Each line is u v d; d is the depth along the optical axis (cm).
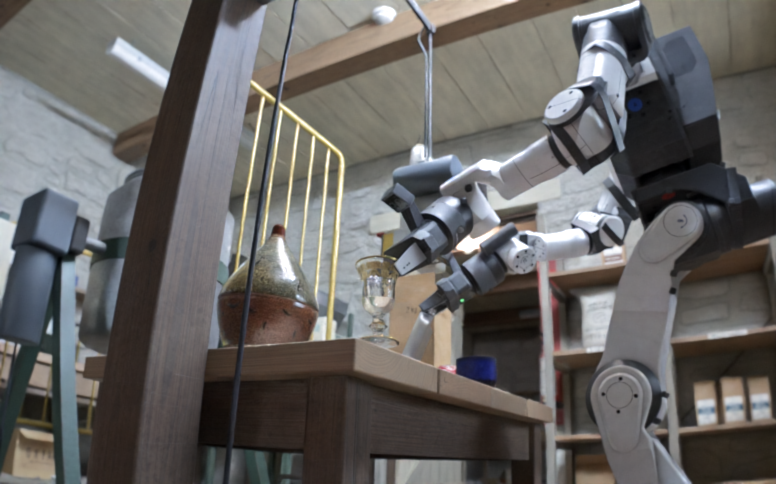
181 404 69.9
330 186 455.4
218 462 416.8
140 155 403.7
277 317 80.5
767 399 236.9
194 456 70.0
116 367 69.3
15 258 121.1
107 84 353.4
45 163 352.4
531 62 329.6
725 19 279.4
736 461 253.6
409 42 290.2
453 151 406.6
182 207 75.6
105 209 154.1
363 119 393.5
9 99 330.9
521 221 376.8
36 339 119.4
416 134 409.7
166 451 66.2
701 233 101.2
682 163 111.4
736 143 306.5
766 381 240.4
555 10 262.6
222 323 82.1
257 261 85.1
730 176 101.6
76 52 321.0
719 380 271.7
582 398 305.4
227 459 60.1
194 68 84.9
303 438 68.8
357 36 304.9
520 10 264.4
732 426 224.4
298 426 69.8
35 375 259.2
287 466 306.1
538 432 131.5
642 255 104.0
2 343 243.4
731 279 285.7
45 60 326.1
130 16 294.9
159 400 66.9
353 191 441.6
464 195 104.6
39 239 121.8
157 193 77.6
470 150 400.7
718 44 298.8
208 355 76.5
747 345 257.9
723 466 256.0
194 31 89.7
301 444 68.6
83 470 339.4
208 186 80.6
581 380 309.4
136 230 77.2
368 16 299.2
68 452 106.6
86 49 319.1
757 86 310.2
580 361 292.2
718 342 250.1
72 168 371.6
